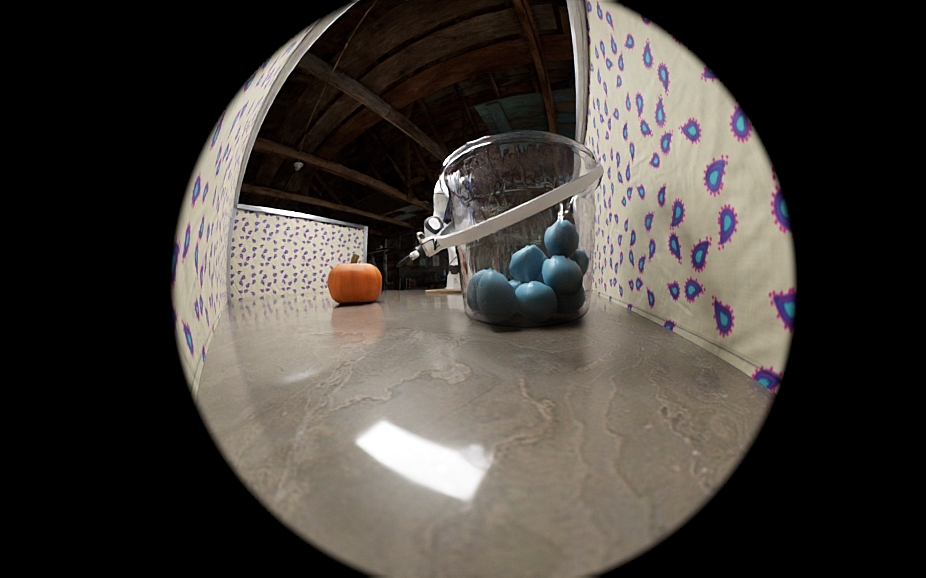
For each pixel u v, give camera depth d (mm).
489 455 63
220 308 226
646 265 267
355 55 518
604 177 449
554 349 186
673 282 182
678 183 138
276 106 942
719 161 63
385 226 5325
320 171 3602
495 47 671
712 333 100
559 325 281
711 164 75
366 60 598
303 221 1101
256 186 1381
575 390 108
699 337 121
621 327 234
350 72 648
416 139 1568
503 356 177
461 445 69
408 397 107
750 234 51
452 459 60
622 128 241
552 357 166
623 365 128
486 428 81
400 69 776
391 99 1061
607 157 380
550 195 206
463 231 245
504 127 1582
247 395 55
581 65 251
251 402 52
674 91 72
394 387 117
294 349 152
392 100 1075
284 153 1084
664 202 181
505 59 777
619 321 267
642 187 238
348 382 113
